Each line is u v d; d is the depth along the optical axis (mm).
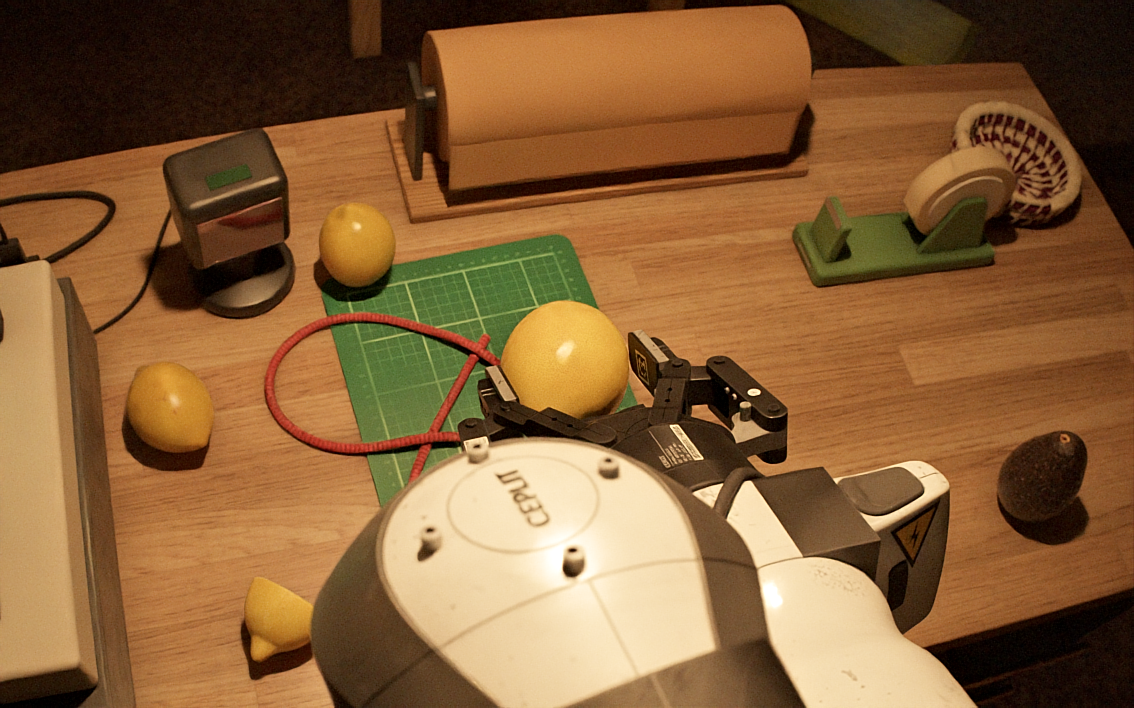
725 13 897
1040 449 809
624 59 867
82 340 802
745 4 2448
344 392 877
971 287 977
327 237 855
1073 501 890
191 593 798
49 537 649
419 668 216
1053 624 1037
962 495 883
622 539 225
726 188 998
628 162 940
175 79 2212
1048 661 968
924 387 925
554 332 520
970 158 874
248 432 856
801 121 1045
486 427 491
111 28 2268
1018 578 856
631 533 227
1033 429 917
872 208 1005
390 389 878
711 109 905
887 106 1068
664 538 229
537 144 898
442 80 848
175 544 813
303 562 815
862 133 1047
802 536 348
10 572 638
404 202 961
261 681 775
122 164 959
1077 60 2505
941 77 1097
